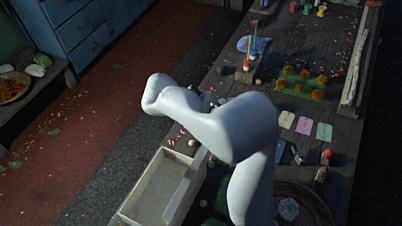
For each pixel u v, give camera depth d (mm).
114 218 1088
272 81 1477
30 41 2434
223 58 1606
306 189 1060
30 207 1887
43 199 1916
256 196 531
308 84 1451
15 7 2150
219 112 435
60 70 2304
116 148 2130
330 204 1082
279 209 1044
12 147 2184
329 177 1147
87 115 2340
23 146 2184
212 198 1117
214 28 2964
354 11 1816
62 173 2028
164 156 1230
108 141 2175
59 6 2133
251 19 1756
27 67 2242
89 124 2282
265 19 1810
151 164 1134
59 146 2169
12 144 2201
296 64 1543
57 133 2244
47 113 2374
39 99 2475
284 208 1032
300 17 1829
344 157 1198
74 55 2412
